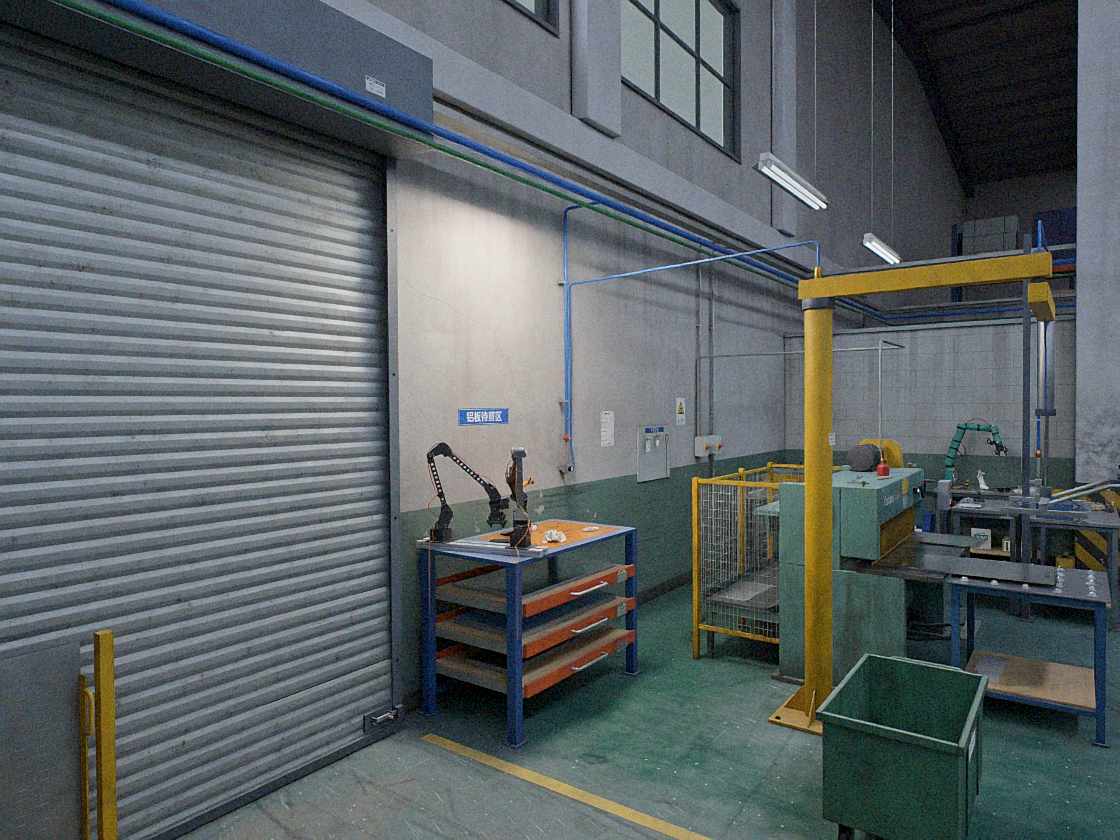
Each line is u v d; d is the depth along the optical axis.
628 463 6.307
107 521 2.867
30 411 2.662
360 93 3.432
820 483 4.045
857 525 4.435
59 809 2.634
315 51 3.253
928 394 8.582
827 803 2.847
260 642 3.378
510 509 5.005
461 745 3.843
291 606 3.522
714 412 7.660
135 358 2.962
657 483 6.741
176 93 3.119
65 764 2.649
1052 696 3.986
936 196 19.514
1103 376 7.102
